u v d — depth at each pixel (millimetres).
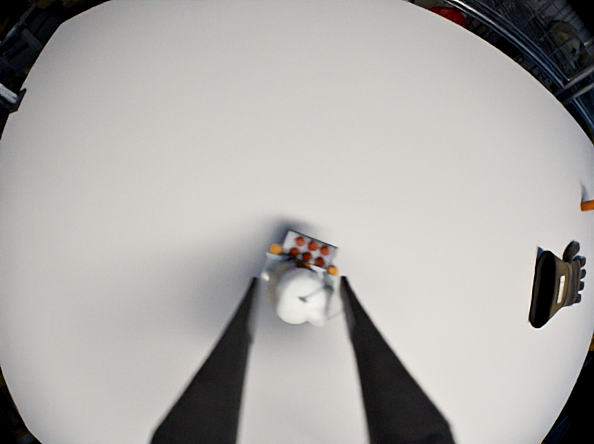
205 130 277
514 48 704
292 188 274
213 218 268
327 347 259
